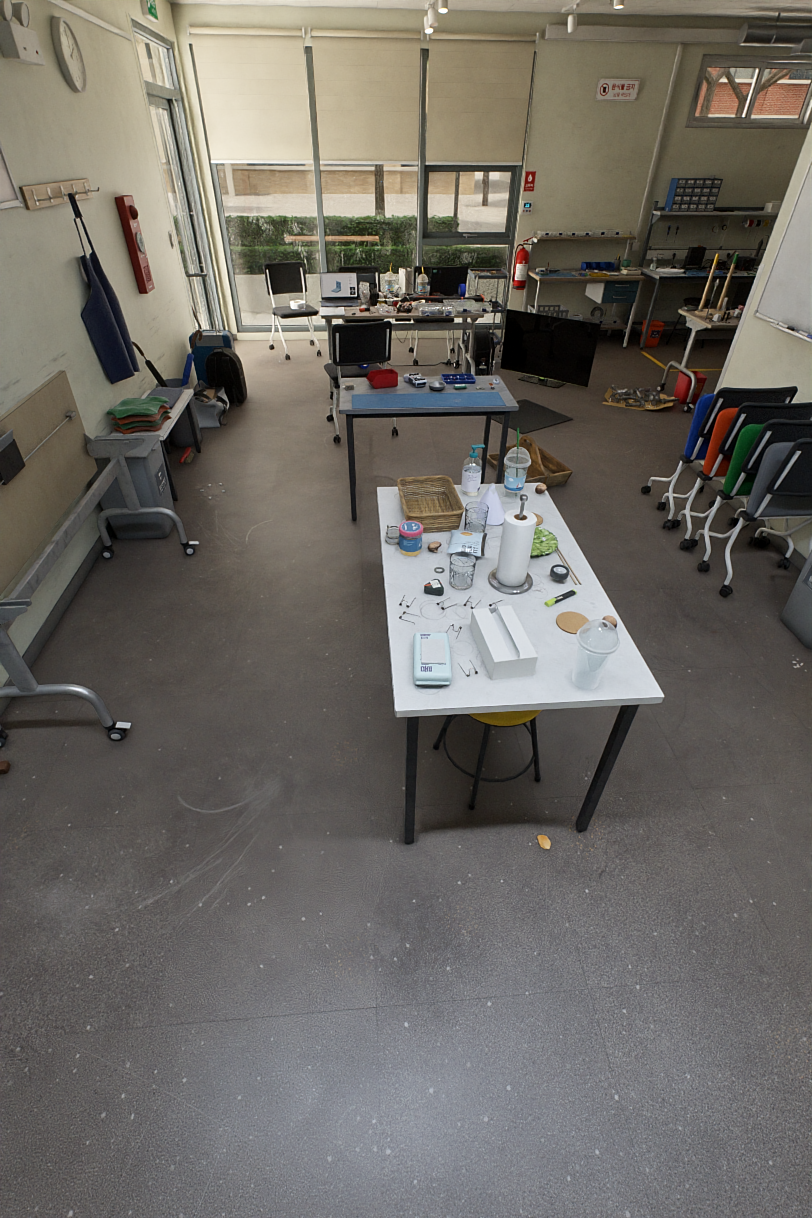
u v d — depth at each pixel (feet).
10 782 6.801
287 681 8.117
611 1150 4.342
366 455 14.071
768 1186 4.198
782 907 5.746
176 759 7.073
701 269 20.979
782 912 5.708
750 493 9.128
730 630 9.052
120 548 10.753
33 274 8.831
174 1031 4.904
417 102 18.128
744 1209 4.106
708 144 19.429
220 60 17.187
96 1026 4.928
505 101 18.273
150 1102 4.539
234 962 5.321
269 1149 4.332
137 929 5.539
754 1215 4.083
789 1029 4.949
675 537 11.208
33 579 6.774
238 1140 4.370
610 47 17.685
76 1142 4.354
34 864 6.030
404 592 5.805
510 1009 5.048
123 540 10.970
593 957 5.377
